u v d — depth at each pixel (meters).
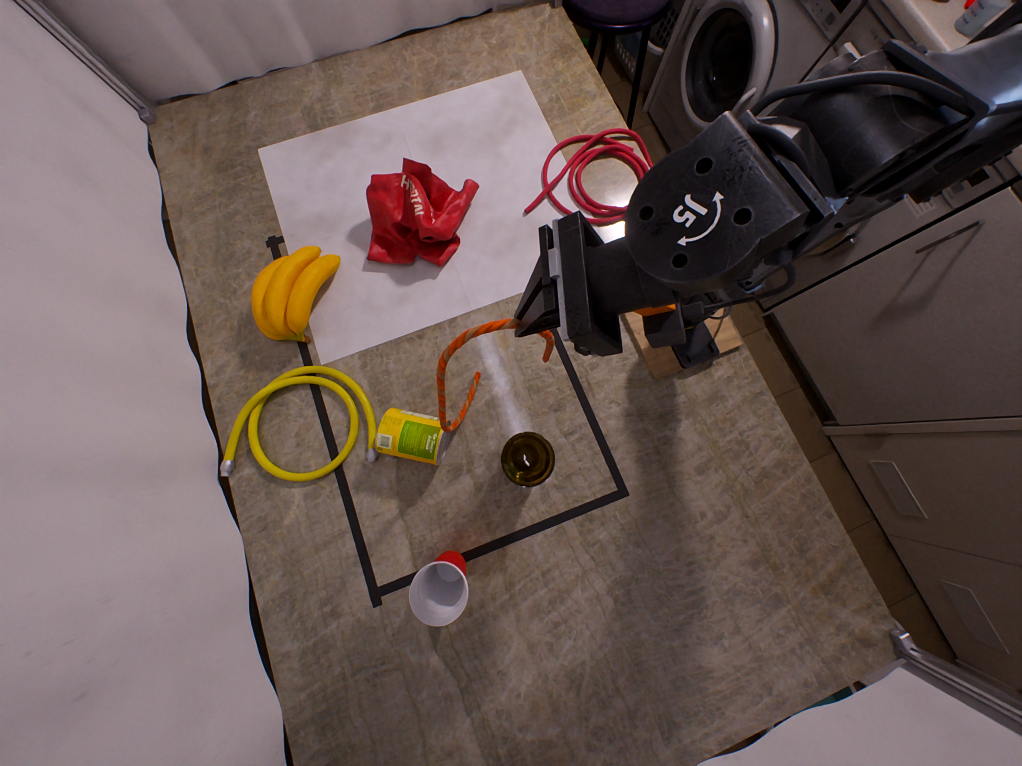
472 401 0.635
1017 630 1.130
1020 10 0.242
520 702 0.543
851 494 1.480
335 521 0.590
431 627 0.561
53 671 0.329
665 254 0.164
